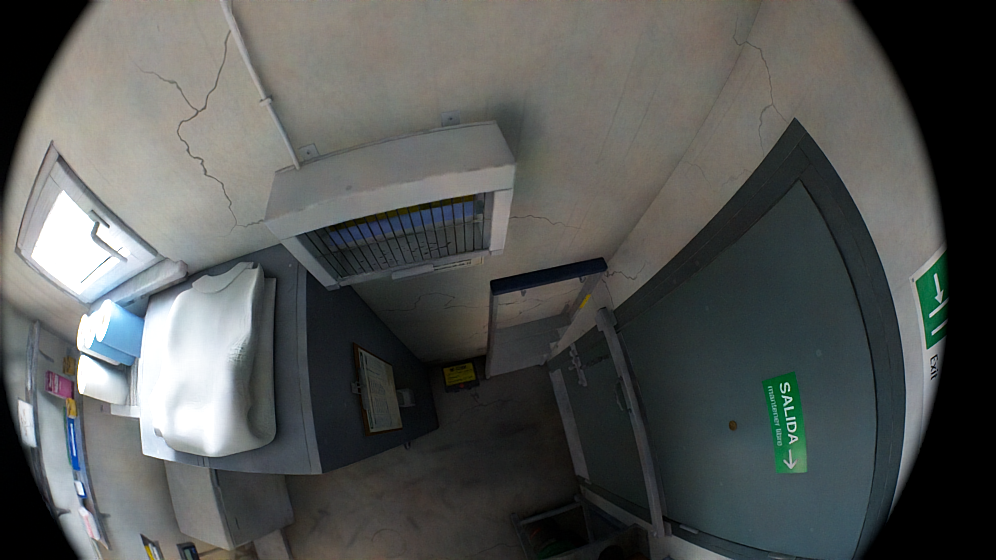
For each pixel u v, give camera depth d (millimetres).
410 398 998
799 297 307
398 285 854
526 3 244
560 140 479
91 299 397
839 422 175
